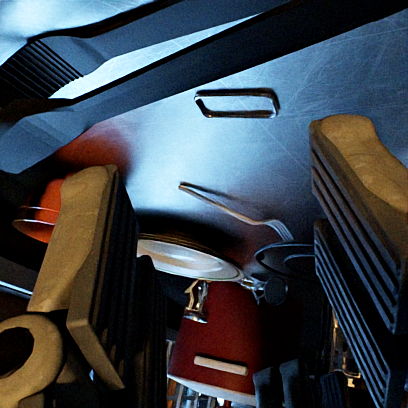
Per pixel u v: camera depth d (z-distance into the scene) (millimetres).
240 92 291
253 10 218
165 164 427
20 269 573
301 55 248
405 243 67
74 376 67
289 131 324
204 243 669
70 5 250
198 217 558
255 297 811
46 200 466
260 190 436
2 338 66
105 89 230
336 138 92
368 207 76
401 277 68
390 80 251
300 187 410
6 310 719
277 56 198
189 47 202
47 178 542
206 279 792
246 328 856
